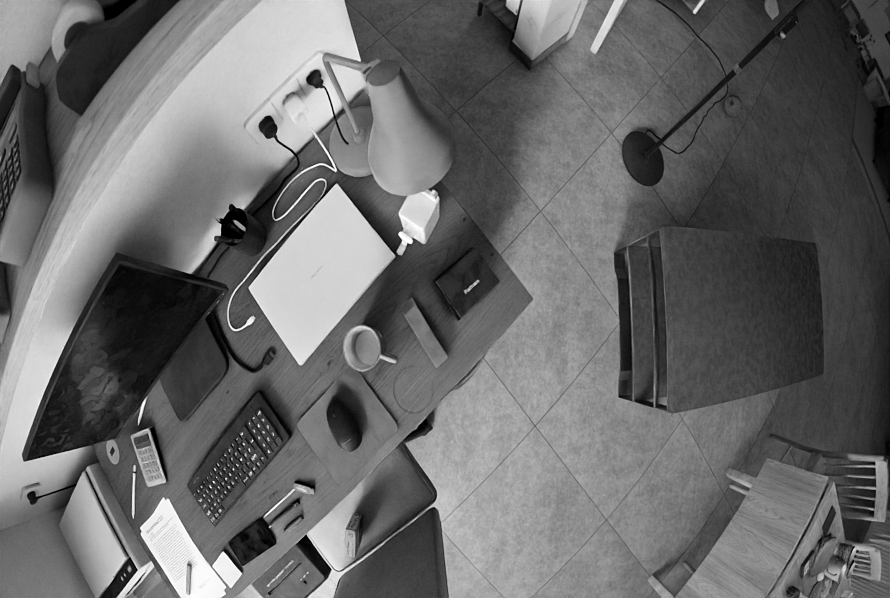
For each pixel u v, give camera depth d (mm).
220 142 617
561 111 1635
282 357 787
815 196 1618
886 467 589
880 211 1625
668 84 1666
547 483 1464
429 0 1706
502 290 802
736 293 1101
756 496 1071
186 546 730
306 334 773
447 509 1455
